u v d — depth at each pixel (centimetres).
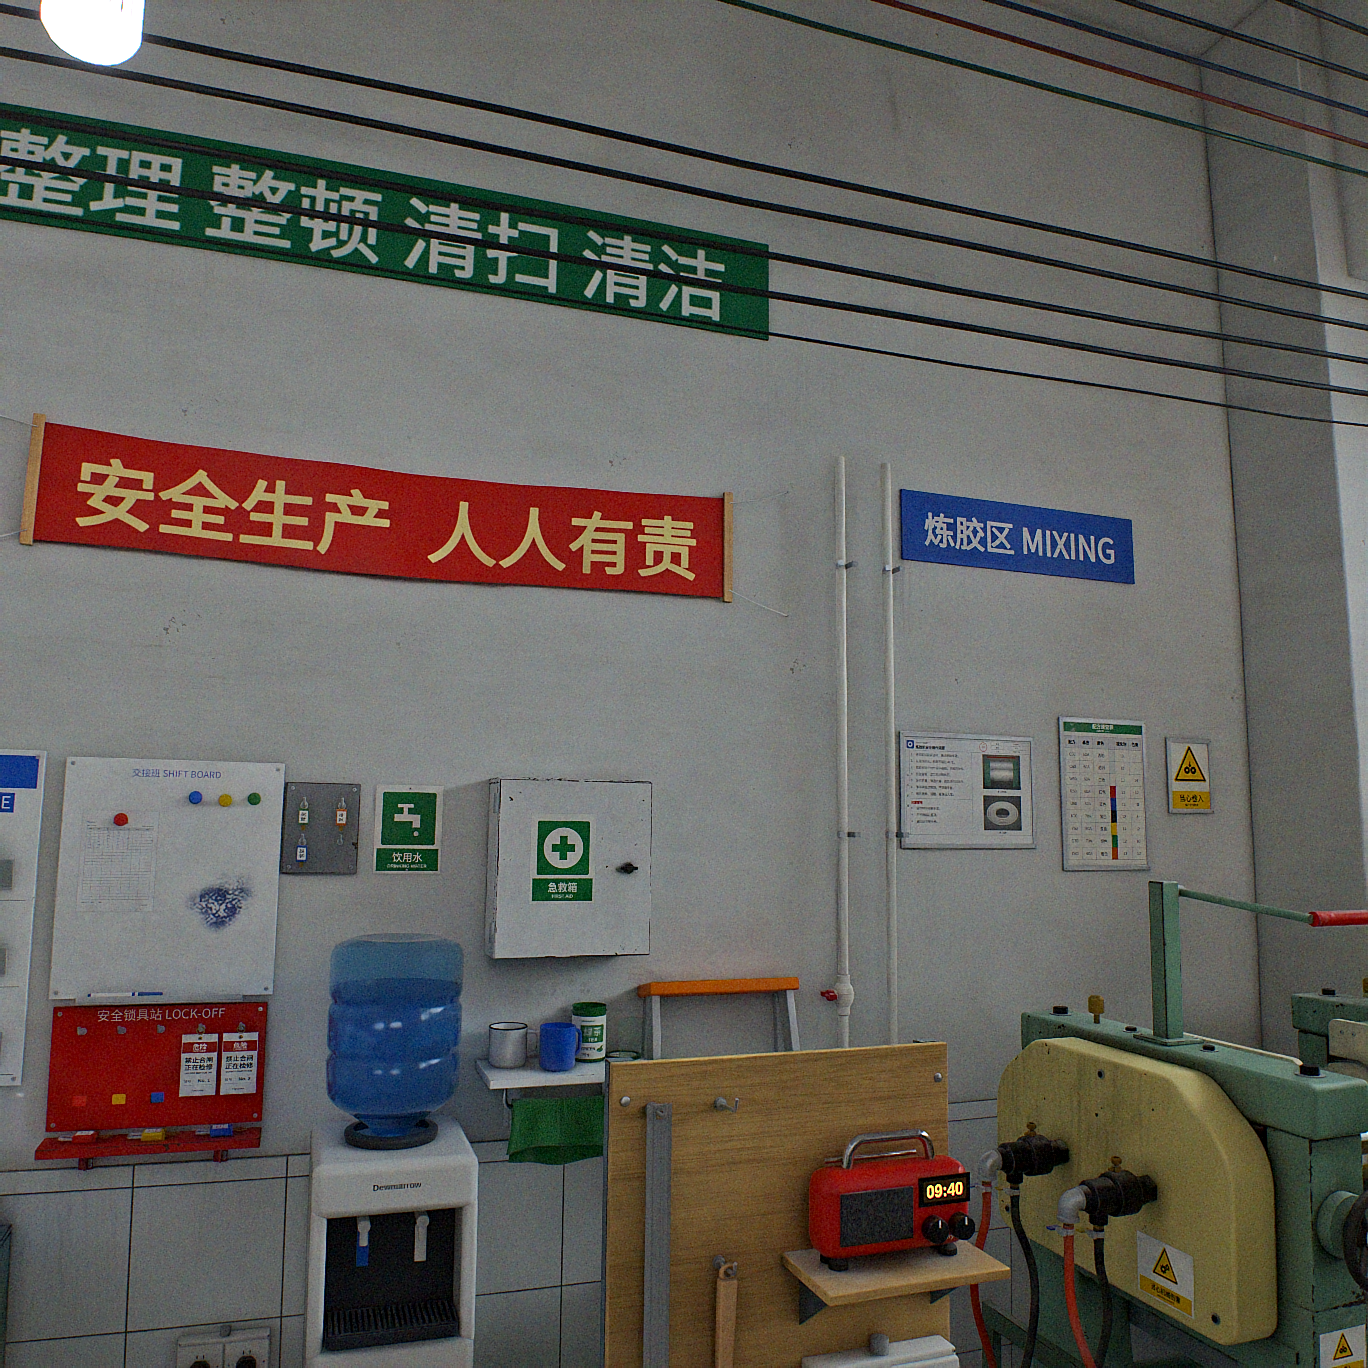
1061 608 313.2
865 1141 118.8
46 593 227.4
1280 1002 312.6
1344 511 303.7
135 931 223.7
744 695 277.1
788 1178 121.0
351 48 264.1
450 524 255.3
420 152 266.7
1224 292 347.4
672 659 271.9
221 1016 227.0
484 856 250.8
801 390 293.7
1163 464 332.9
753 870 272.1
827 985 274.8
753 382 289.2
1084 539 318.0
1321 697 306.0
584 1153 235.8
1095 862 305.6
